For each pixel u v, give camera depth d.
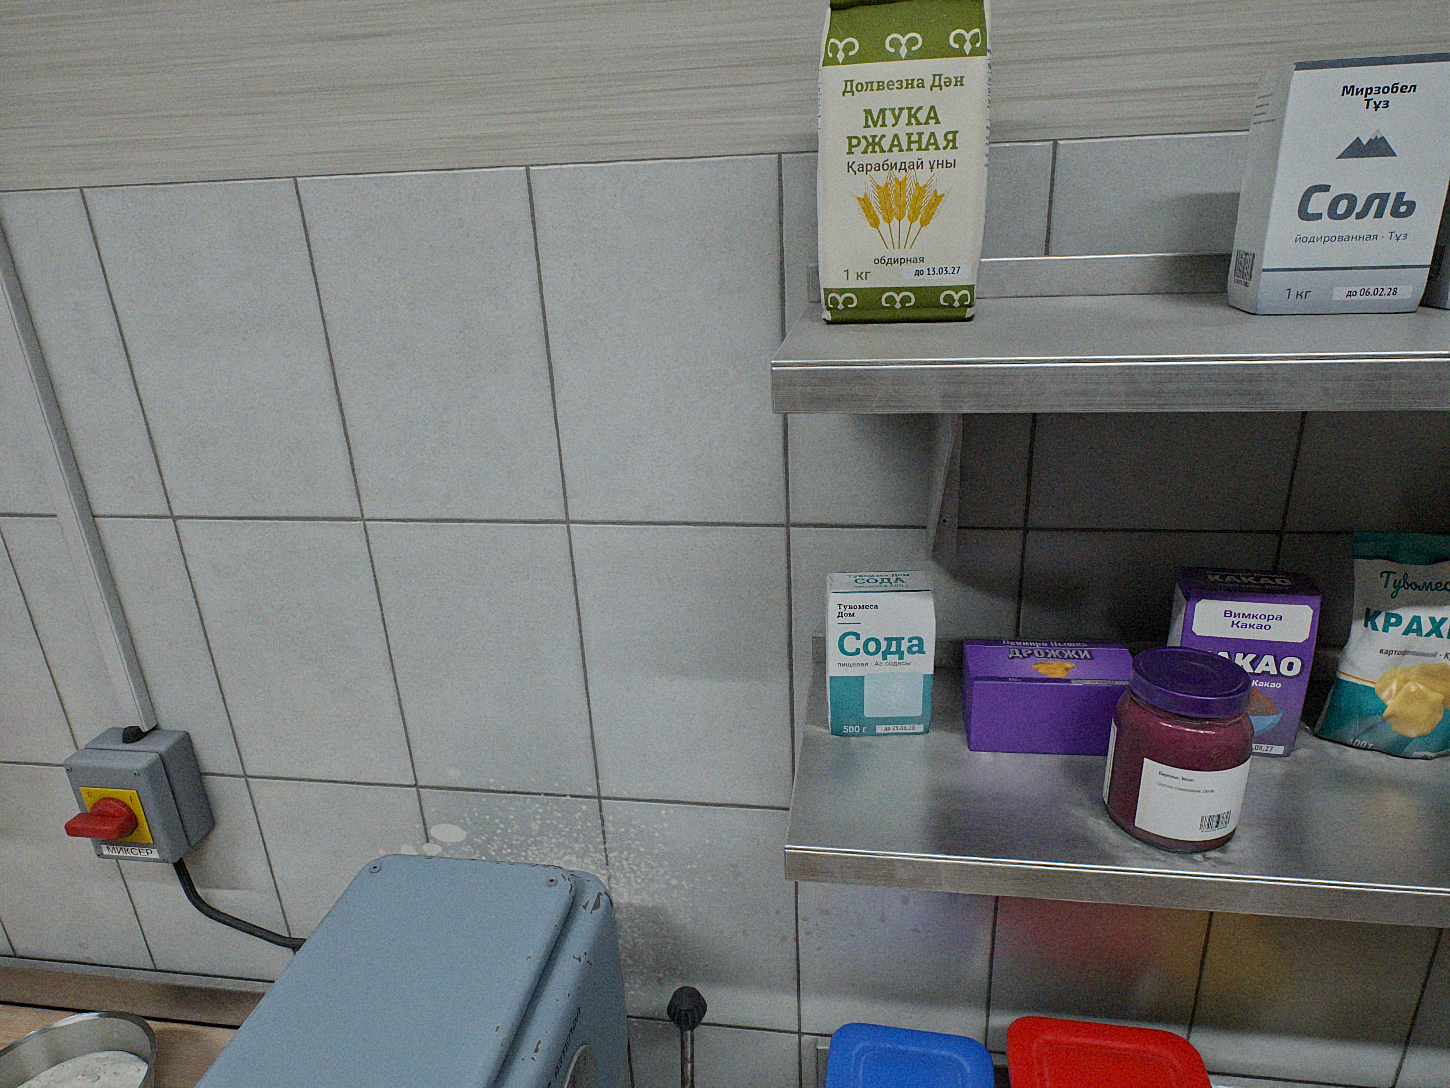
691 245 0.731
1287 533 0.744
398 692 0.934
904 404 0.493
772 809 0.919
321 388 0.824
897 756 0.700
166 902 1.098
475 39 0.699
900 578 0.702
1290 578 0.658
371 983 0.727
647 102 0.697
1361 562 0.647
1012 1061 0.865
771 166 0.701
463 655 0.906
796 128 0.689
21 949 1.169
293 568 0.898
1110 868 0.580
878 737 0.725
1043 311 0.626
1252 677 0.661
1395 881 0.558
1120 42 0.639
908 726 0.723
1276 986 0.907
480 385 0.800
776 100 0.684
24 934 1.158
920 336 0.548
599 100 0.702
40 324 0.842
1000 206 0.688
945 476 0.589
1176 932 0.901
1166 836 0.582
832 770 0.687
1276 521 0.742
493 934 0.770
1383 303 0.554
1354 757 0.676
